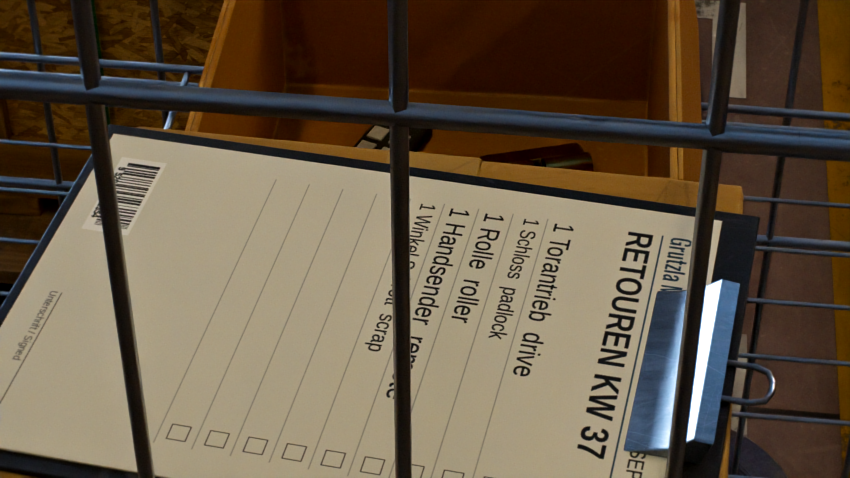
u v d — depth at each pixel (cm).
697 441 77.4
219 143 94.4
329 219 89.8
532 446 78.9
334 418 80.1
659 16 123.4
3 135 227.8
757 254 252.4
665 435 78.7
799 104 277.5
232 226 89.5
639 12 129.2
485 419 80.0
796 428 228.5
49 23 218.6
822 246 143.3
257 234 89.0
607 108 133.4
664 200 91.7
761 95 279.1
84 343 83.5
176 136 94.8
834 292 246.7
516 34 131.2
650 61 131.6
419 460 78.3
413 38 132.1
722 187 92.5
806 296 246.2
